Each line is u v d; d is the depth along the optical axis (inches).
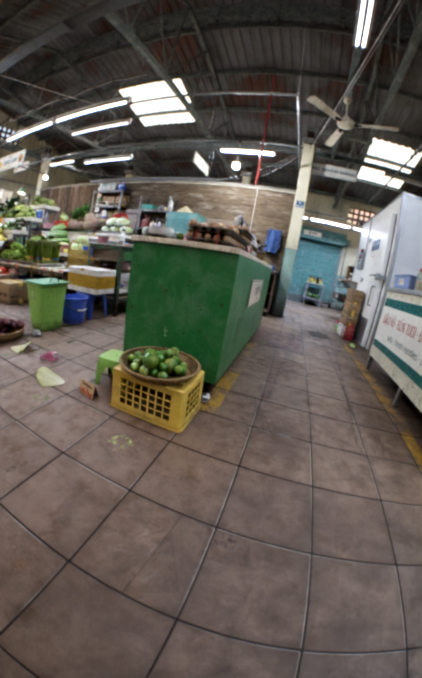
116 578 17.03
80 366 57.17
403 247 110.42
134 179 208.61
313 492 32.11
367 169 230.74
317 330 156.46
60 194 219.07
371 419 55.20
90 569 17.14
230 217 176.75
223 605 16.17
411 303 65.42
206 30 109.96
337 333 159.22
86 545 19.53
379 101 137.97
